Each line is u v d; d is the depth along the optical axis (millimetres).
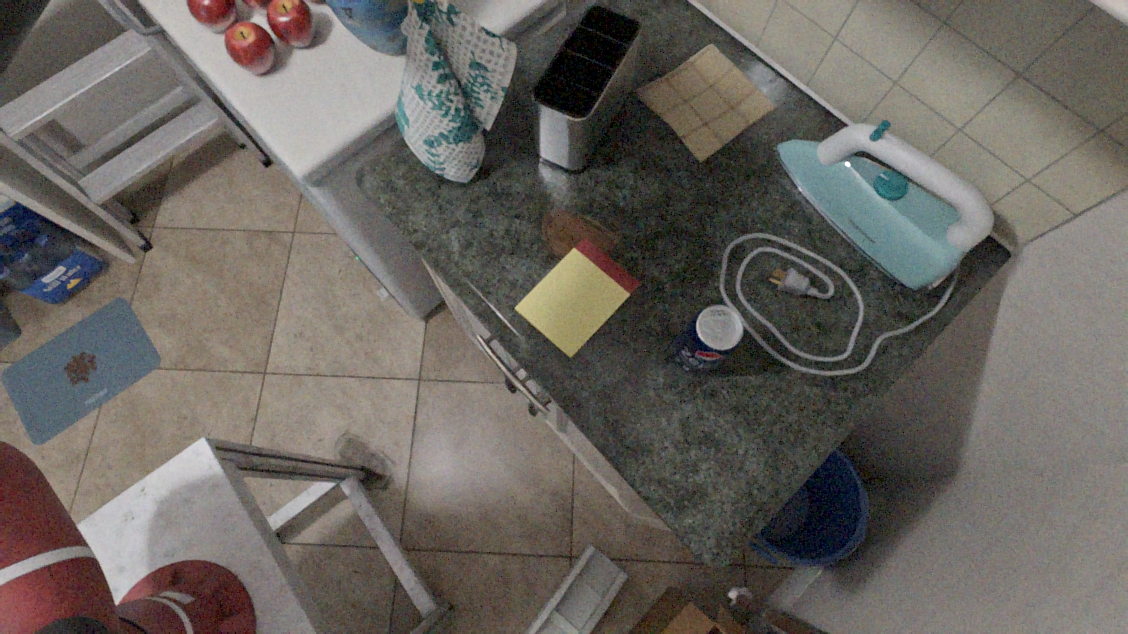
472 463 1588
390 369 1674
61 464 1598
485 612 1470
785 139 848
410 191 826
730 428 716
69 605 498
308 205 1847
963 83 687
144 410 1643
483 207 817
